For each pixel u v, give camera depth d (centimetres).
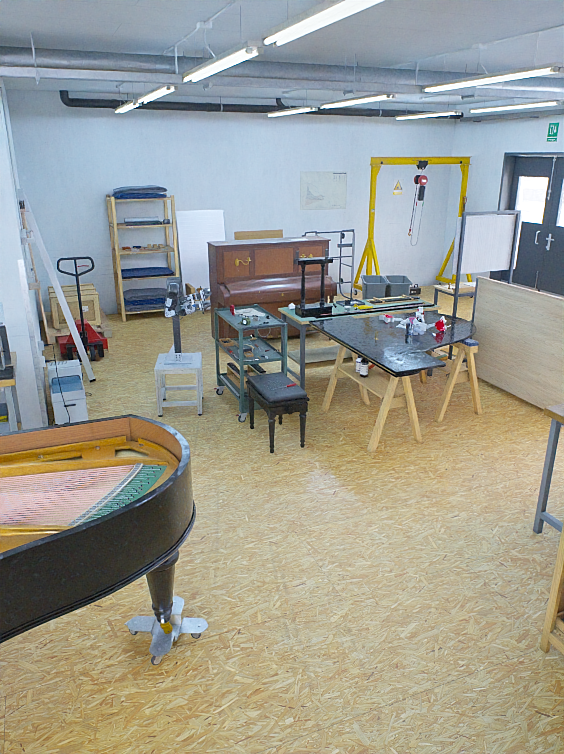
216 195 914.7
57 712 260.7
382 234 1042.5
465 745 246.0
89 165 836.2
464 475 453.1
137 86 735.2
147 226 837.7
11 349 486.9
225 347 571.4
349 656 289.7
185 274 918.2
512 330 579.6
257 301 720.0
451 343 512.3
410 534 382.7
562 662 286.1
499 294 589.7
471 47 463.7
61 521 240.1
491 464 469.2
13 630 202.1
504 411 566.1
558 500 420.3
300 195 964.1
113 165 847.6
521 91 570.6
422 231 1070.5
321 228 996.4
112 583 222.6
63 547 205.5
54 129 806.2
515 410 568.3
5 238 459.3
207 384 633.3
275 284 727.2
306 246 748.1
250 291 713.1
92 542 212.0
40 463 264.9
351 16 364.6
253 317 542.4
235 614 316.2
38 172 815.6
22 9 346.5
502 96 567.9
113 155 843.5
